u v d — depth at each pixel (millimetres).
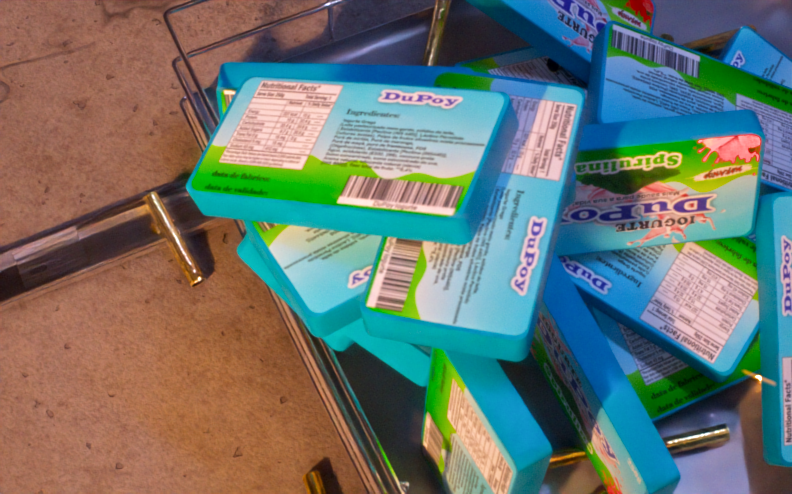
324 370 793
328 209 687
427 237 676
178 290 895
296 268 705
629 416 734
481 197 673
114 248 907
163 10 1011
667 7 987
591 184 771
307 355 842
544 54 940
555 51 904
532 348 826
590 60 907
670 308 805
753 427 826
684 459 816
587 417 774
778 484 807
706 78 872
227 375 866
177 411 853
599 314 825
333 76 858
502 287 666
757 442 821
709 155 761
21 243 902
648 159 761
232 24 1004
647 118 844
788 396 781
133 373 866
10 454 838
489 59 923
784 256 786
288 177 706
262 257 729
